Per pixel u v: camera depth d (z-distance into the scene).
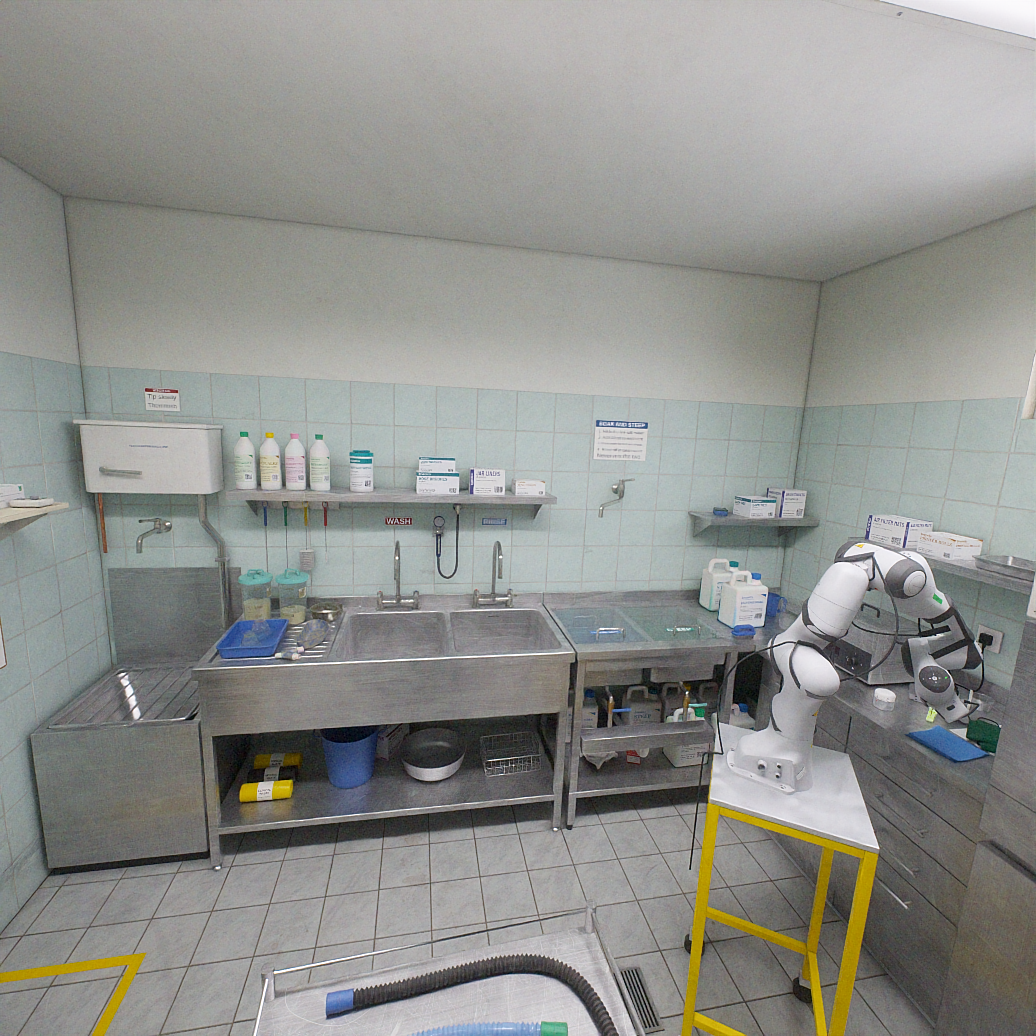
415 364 2.479
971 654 1.418
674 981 1.753
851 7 0.950
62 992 1.637
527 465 2.673
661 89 1.299
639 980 1.745
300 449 2.301
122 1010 1.595
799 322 2.820
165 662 2.500
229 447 2.388
